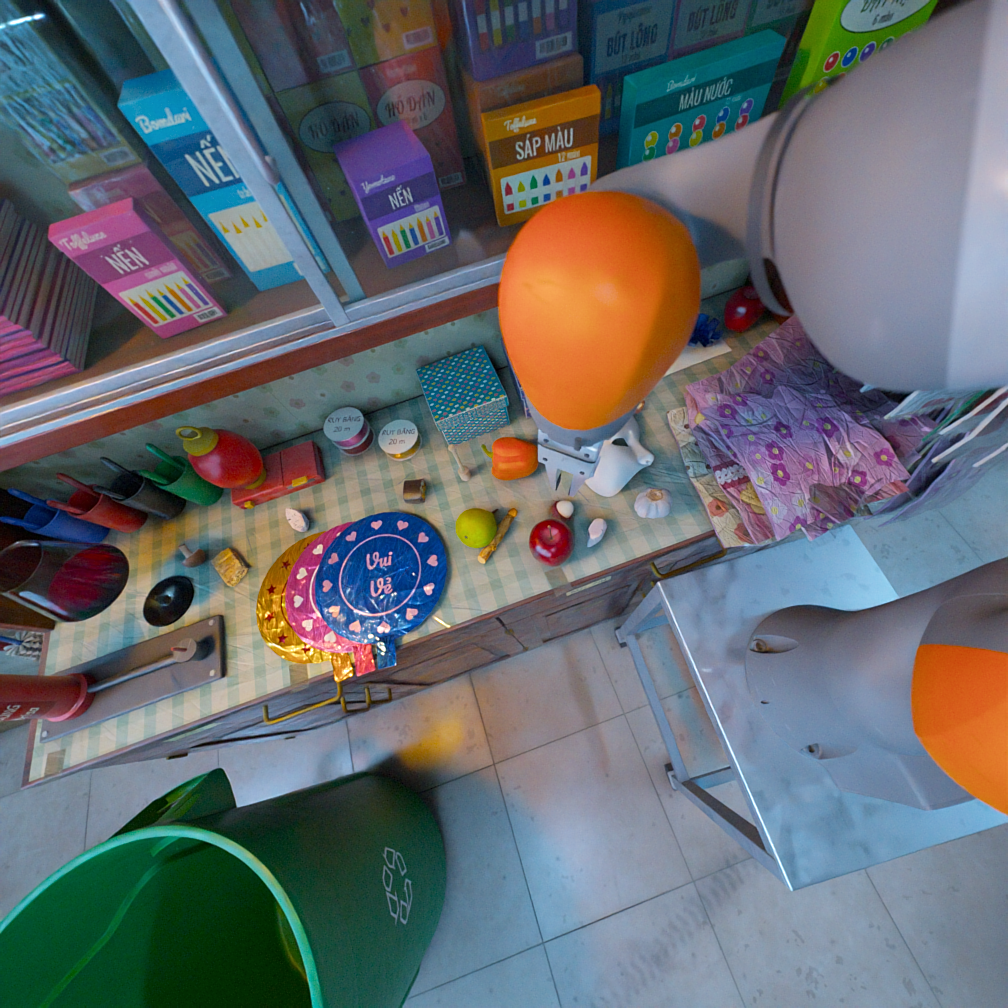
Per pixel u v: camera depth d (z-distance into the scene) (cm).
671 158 26.0
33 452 44.2
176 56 25.3
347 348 45.8
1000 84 11.9
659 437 79.7
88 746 67.0
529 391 31.3
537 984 112.6
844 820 59.7
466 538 69.5
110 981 82.0
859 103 14.6
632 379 25.1
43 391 45.2
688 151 25.3
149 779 143.2
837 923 111.5
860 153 14.4
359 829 94.8
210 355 43.5
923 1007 103.8
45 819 141.4
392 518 76.9
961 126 12.4
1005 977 104.5
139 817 82.4
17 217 44.4
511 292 23.3
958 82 12.5
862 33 45.1
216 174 38.3
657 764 130.2
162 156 36.2
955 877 112.9
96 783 144.4
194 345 42.8
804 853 58.7
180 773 143.0
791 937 111.3
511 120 40.1
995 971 105.1
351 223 52.1
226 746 102.9
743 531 69.1
